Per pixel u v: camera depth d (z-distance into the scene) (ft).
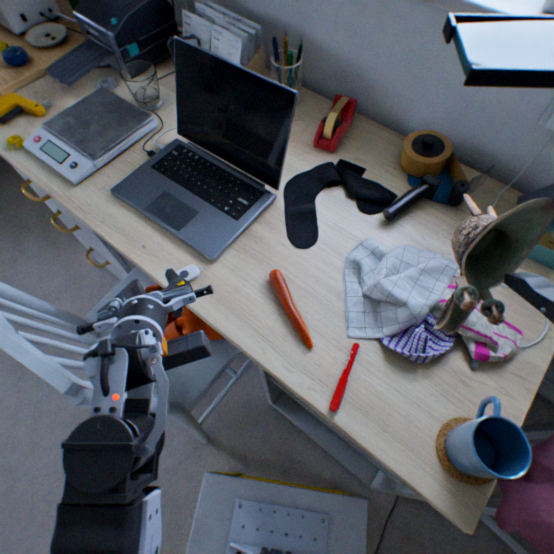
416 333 2.087
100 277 5.140
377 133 3.010
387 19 2.495
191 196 2.621
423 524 3.722
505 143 2.575
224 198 2.604
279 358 2.095
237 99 2.394
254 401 4.317
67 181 2.762
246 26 2.892
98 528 0.995
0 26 3.755
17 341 1.698
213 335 3.081
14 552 3.623
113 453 1.016
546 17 1.017
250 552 2.177
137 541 1.023
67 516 1.006
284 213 2.607
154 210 2.558
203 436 3.797
